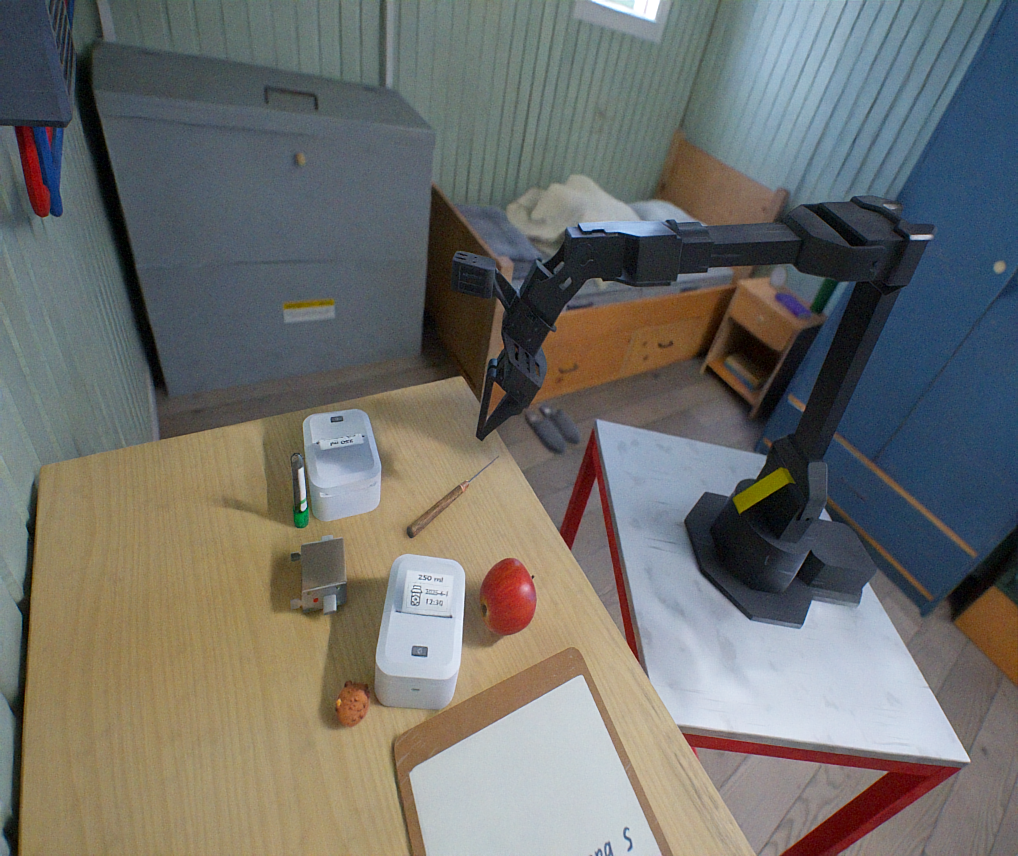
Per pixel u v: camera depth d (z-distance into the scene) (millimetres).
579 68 2623
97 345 1022
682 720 579
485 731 466
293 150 1658
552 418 2287
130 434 1207
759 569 713
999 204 1697
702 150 3117
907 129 2312
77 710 407
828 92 2553
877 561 2221
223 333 1832
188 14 1677
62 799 370
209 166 1553
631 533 756
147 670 438
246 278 1779
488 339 1981
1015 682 1969
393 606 471
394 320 2224
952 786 1612
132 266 1952
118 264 1611
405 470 660
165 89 1444
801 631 716
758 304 2655
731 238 496
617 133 3000
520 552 618
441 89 2264
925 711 680
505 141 2584
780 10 2683
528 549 624
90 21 1556
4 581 444
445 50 2191
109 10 1538
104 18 1541
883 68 2351
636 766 486
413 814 412
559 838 426
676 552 754
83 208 1168
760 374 2893
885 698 677
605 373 2622
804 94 2646
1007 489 1798
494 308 1901
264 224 1722
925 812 1528
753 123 2896
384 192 1901
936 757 638
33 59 474
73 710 407
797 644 698
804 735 609
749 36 2837
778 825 1392
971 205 1757
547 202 2511
